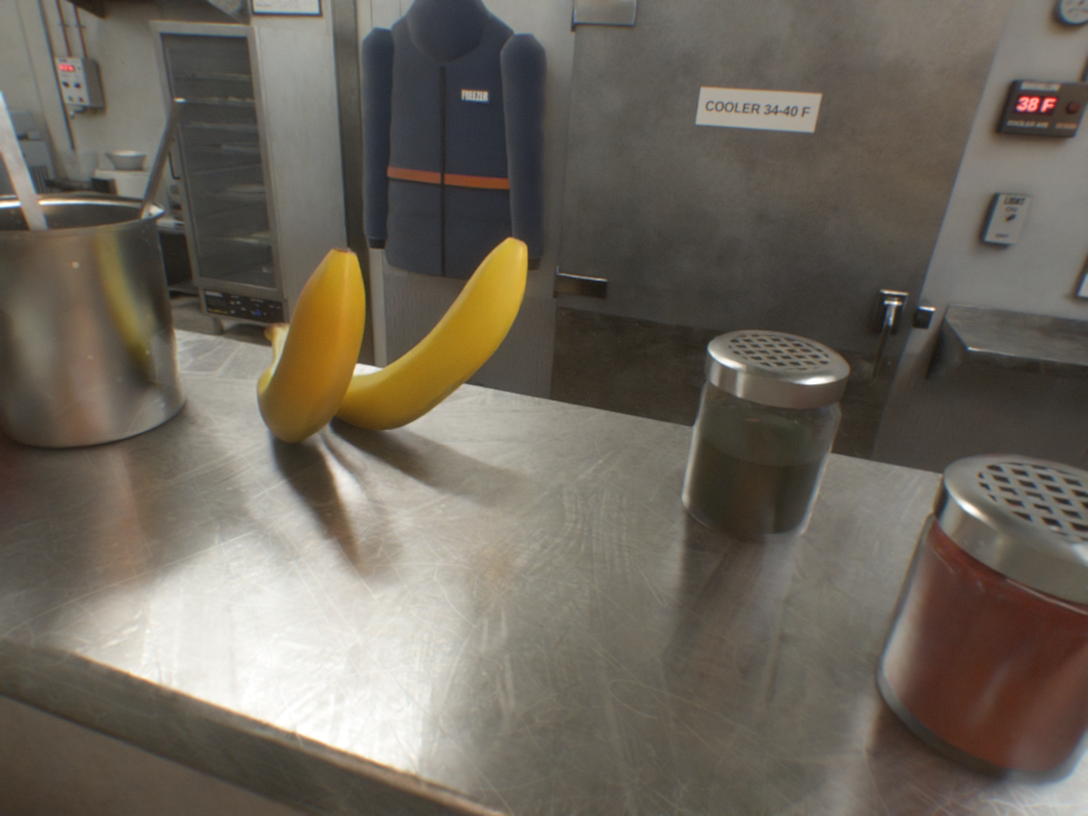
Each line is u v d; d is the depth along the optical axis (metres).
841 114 1.705
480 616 0.273
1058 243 1.750
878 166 1.724
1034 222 1.748
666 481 0.375
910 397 2.010
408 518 0.331
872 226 1.781
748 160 1.812
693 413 2.144
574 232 2.037
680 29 1.743
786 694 0.246
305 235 3.975
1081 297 1.762
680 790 0.210
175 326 4.341
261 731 0.223
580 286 2.089
